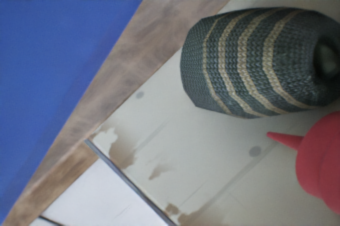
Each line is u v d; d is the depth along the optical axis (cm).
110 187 59.5
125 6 9.8
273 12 38.1
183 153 44.4
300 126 40.9
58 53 9.3
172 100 47.2
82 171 54.5
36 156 10.2
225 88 38.0
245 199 40.3
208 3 53.3
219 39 37.5
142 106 48.4
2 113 9.1
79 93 10.2
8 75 8.8
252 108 38.6
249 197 40.3
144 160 45.8
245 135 42.6
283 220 38.4
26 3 8.3
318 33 36.6
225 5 49.1
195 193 42.4
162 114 47.0
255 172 40.9
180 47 52.7
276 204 39.1
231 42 37.0
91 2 9.2
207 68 37.9
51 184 53.9
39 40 8.9
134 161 46.2
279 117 41.9
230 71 37.1
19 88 9.1
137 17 56.8
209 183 42.2
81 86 10.1
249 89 37.2
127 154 46.9
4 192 10.0
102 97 54.2
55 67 9.4
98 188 59.0
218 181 41.9
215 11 52.6
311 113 40.9
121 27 10.1
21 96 9.2
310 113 40.9
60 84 9.6
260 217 39.2
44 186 53.7
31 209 54.2
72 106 10.3
